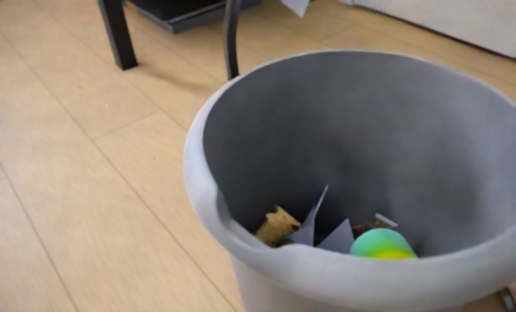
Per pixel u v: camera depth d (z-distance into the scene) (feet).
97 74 3.183
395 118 1.468
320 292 0.772
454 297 0.753
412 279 0.741
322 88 1.458
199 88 2.975
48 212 2.119
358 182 1.692
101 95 2.952
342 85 1.454
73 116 2.765
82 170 2.353
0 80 3.168
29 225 2.058
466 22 3.221
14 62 3.383
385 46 3.360
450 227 1.426
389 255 1.306
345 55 1.389
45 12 4.182
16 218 2.096
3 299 1.753
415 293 0.742
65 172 2.346
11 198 2.205
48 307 1.717
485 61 3.119
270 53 3.341
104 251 1.922
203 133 1.074
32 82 3.127
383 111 1.476
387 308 0.759
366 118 1.515
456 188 1.371
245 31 3.672
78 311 1.699
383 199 1.682
